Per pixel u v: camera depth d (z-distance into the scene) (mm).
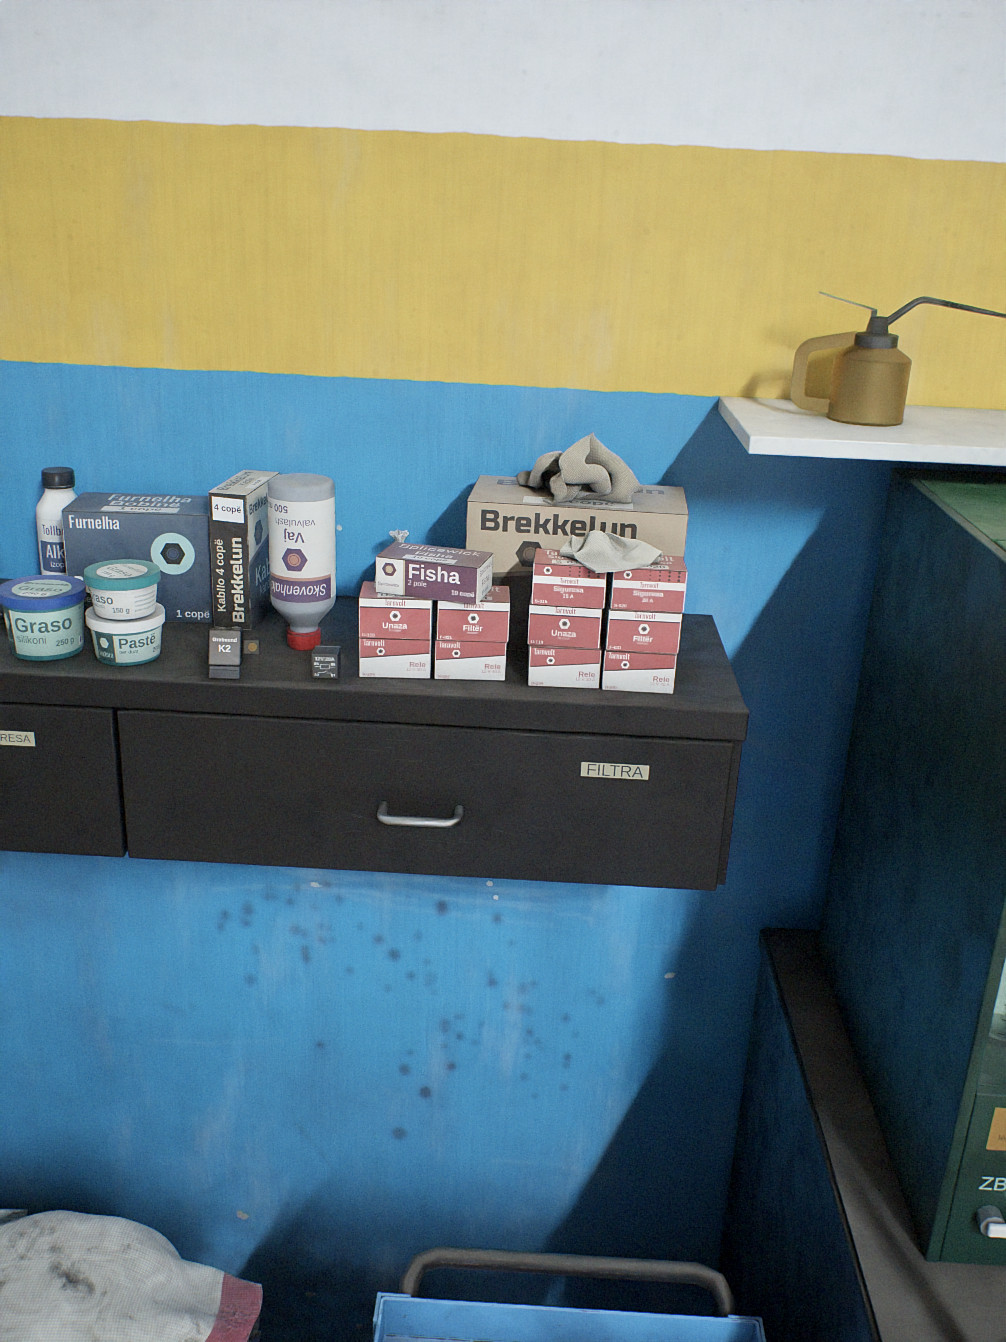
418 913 1738
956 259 1399
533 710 1272
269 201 1406
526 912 1730
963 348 1433
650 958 1749
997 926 999
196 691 1279
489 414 1483
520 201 1395
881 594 1382
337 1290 2001
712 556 1535
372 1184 1918
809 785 1642
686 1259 1947
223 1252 1981
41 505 1470
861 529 1515
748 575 1542
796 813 1658
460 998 1787
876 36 1321
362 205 1404
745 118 1355
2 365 1485
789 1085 1442
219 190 1404
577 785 1300
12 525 1557
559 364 1458
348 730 1288
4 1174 1941
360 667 1313
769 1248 1503
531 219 1402
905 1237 1153
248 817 1330
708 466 1495
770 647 1575
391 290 1436
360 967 1775
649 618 1280
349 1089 1854
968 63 1327
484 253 1417
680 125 1360
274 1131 1888
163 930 1766
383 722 1292
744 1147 1692
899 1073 1230
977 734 1066
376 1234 1954
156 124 1382
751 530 1521
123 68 1362
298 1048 1831
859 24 1318
